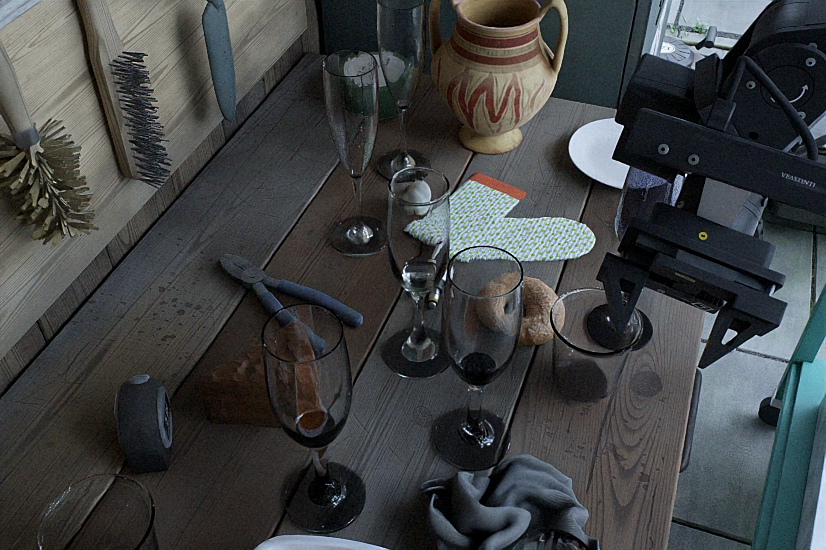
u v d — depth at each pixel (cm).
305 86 120.2
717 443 178.3
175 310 89.1
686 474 173.0
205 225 98.8
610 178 103.5
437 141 110.5
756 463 174.7
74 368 83.6
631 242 60.8
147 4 85.7
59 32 74.9
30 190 69.6
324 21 128.7
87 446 77.0
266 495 73.3
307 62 124.8
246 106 114.7
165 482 74.3
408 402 80.3
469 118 102.7
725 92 49.3
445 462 75.6
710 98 54.4
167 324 87.7
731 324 58.4
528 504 71.3
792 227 227.6
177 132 96.4
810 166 47.2
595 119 113.9
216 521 71.6
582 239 96.1
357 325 86.8
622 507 72.3
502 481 71.3
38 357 84.6
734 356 195.3
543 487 71.8
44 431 78.2
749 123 54.3
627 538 70.2
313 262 94.2
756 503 168.1
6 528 71.2
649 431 77.8
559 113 114.9
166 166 95.9
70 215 73.8
